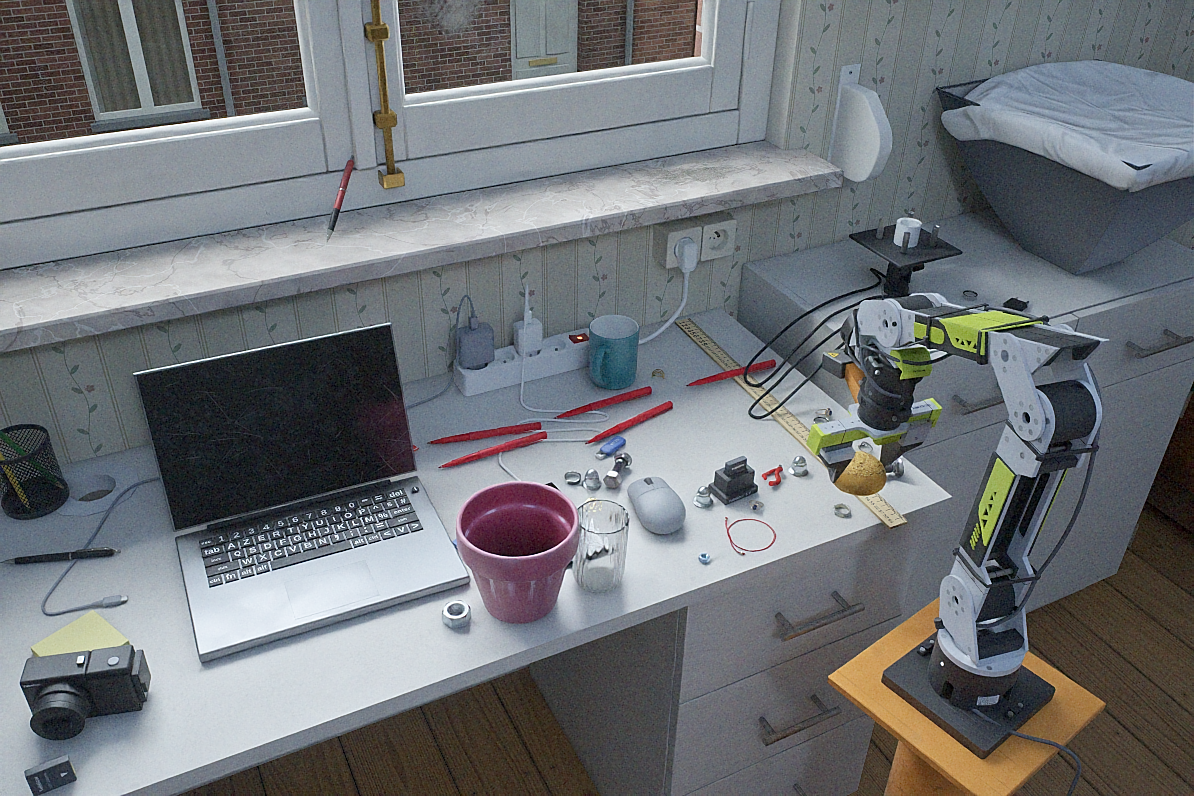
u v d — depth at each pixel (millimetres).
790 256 1897
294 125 1438
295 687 1156
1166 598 2353
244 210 1464
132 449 1510
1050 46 1950
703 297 1872
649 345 1782
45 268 1366
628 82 1641
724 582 1318
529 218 1527
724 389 1673
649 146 1717
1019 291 1802
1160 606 2331
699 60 1697
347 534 1341
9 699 1135
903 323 1182
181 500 1325
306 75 1428
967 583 1143
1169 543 2508
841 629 1544
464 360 1618
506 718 2040
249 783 1907
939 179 1995
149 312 1301
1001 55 1904
